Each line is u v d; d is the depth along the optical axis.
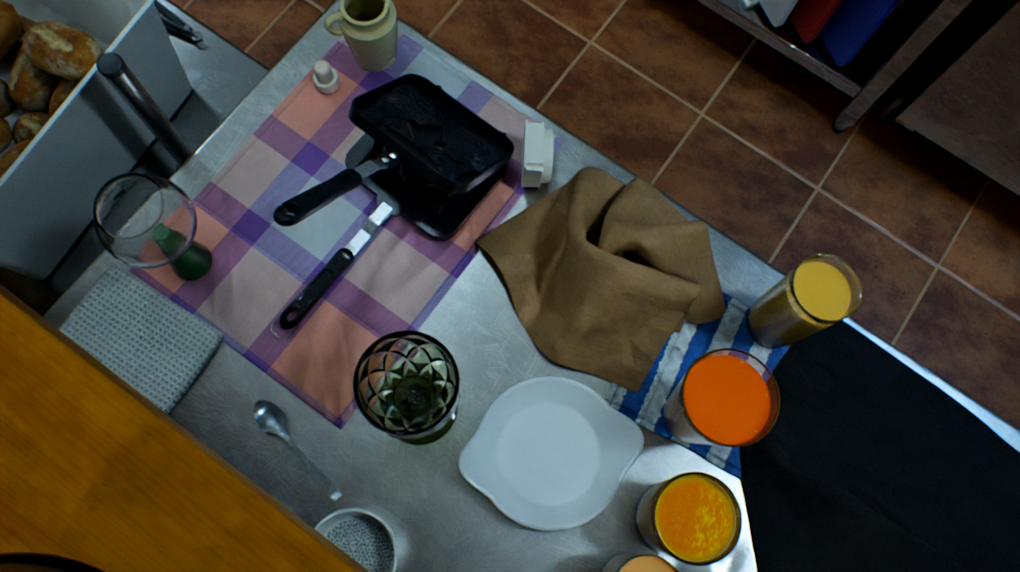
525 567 0.811
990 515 0.845
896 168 1.954
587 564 0.815
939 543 0.830
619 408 0.855
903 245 1.900
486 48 1.994
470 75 0.961
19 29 1.036
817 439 0.854
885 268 1.881
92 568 0.398
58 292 1.009
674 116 1.966
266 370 0.853
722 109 1.976
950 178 1.953
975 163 1.765
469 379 0.861
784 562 0.823
